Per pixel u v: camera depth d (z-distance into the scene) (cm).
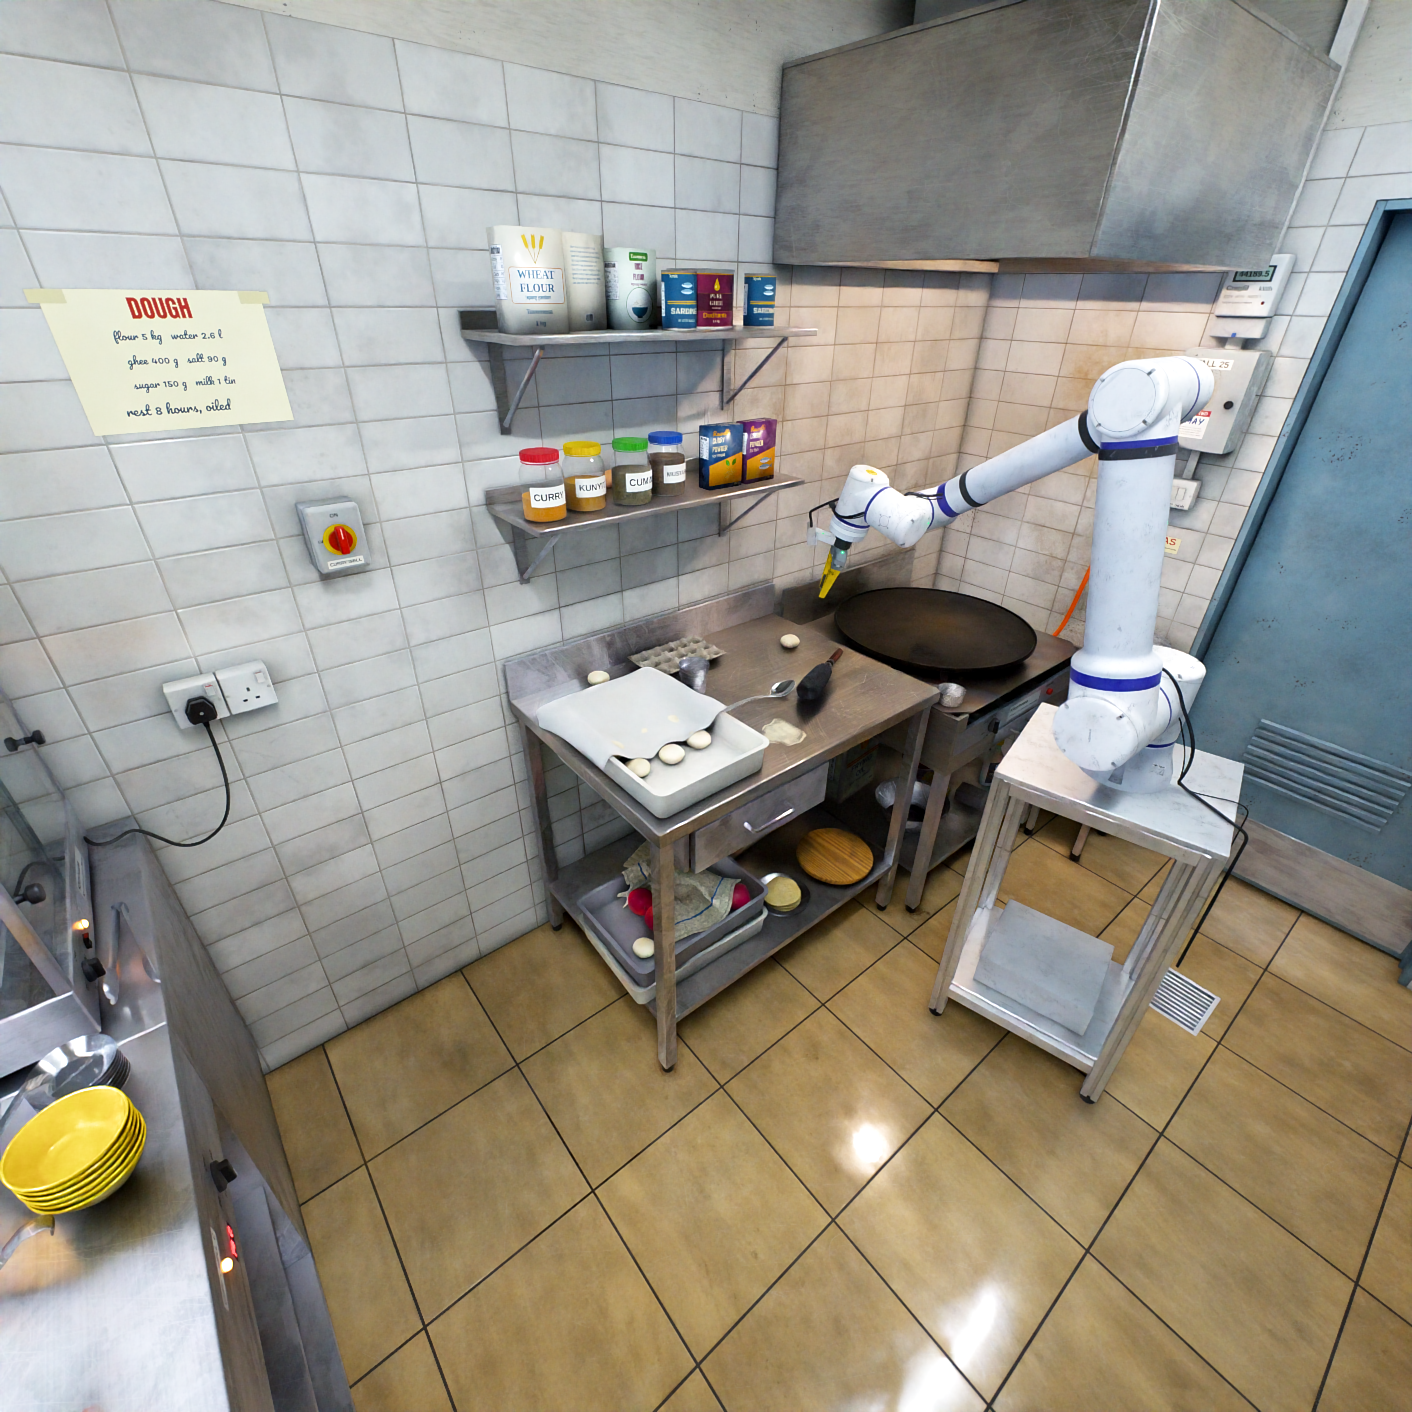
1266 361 193.2
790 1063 191.9
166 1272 76.2
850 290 204.9
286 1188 144.8
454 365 145.2
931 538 286.5
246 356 123.0
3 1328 72.0
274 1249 118.7
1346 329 188.0
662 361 175.4
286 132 114.6
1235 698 236.4
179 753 142.2
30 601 118.2
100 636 126.2
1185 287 203.3
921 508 162.8
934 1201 163.2
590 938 196.9
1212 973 219.5
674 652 208.2
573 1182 165.6
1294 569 213.0
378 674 161.9
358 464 141.4
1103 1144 174.7
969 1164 170.3
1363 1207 163.4
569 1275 150.0
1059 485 248.6
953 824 250.5
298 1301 135.6
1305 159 167.0
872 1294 147.9
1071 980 186.9
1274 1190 166.3
